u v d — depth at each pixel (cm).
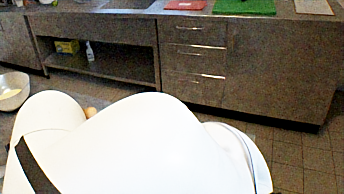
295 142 136.5
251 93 152.5
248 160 19.1
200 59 167.6
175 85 190.1
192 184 12.4
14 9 289.0
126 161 12.4
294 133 142.9
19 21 281.1
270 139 146.3
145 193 12.0
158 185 11.9
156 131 12.8
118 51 275.7
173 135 12.6
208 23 153.4
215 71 163.8
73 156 14.2
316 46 115.4
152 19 181.6
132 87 247.6
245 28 139.3
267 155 136.4
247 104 157.3
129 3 239.8
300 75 127.0
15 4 315.2
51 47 311.2
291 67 129.1
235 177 15.5
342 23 101.5
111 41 215.9
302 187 108.9
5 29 307.1
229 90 162.4
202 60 166.9
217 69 162.2
